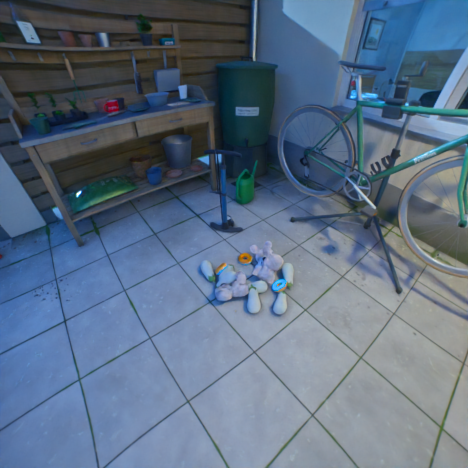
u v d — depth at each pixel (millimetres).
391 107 1071
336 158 2190
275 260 1438
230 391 1025
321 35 1753
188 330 1266
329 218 2058
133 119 1522
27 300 1362
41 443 855
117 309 1349
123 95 1807
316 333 1250
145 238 1842
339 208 2181
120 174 2236
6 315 1278
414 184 1155
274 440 872
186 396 1002
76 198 1766
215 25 1996
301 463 815
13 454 836
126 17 1625
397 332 1228
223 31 2071
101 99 1692
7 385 1004
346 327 1270
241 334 1253
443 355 1117
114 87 1788
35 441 860
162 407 961
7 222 1758
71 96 1635
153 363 1116
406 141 1625
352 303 1392
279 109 2462
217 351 1178
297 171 2659
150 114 1578
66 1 1382
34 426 893
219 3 2003
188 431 894
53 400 960
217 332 1261
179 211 2122
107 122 1437
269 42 2154
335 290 1471
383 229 1948
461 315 1295
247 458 827
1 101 1422
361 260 1670
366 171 1999
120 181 1919
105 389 1005
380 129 1741
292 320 1316
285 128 1709
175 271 1591
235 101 2054
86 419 911
